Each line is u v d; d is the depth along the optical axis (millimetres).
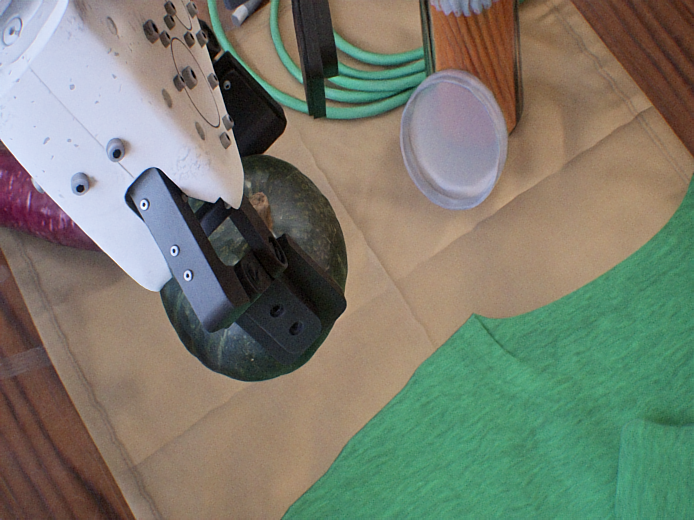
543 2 1181
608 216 1091
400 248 1098
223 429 1050
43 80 654
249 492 1028
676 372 1029
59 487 1047
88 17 656
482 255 1088
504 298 1071
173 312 780
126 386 1074
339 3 1203
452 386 1042
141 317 1097
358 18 1195
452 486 1011
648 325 1048
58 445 1061
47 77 654
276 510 1020
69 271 1121
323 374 1060
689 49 1148
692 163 1103
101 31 659
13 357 1096
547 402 1029
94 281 1115
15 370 1091
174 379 1072
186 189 692
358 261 1097
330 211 793
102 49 658
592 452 1010
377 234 1105
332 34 810
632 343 1043
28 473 1054
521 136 1129
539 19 1175
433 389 1042
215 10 1208
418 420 1033
